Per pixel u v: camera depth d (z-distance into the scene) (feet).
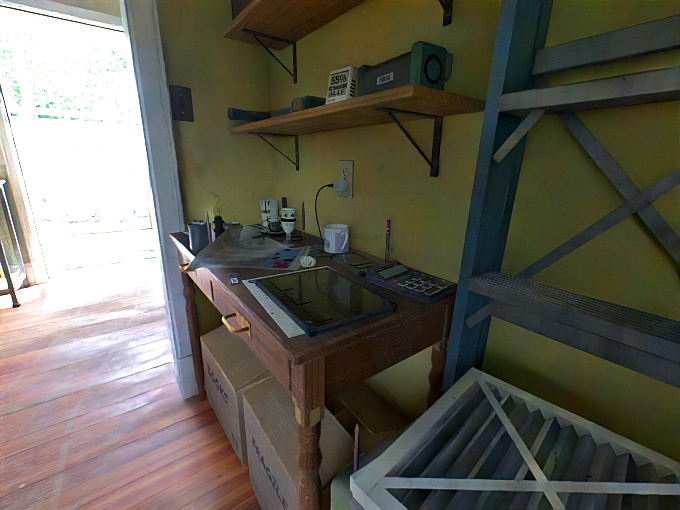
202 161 4.038
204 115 3.937
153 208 3.896
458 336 2.013
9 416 4.175
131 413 4.251
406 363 3.020
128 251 11.852
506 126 1.687
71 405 4.376
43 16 7.808
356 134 3.090
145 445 3.774
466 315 1.966
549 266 1.900
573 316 1.470
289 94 3.969
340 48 3.085
